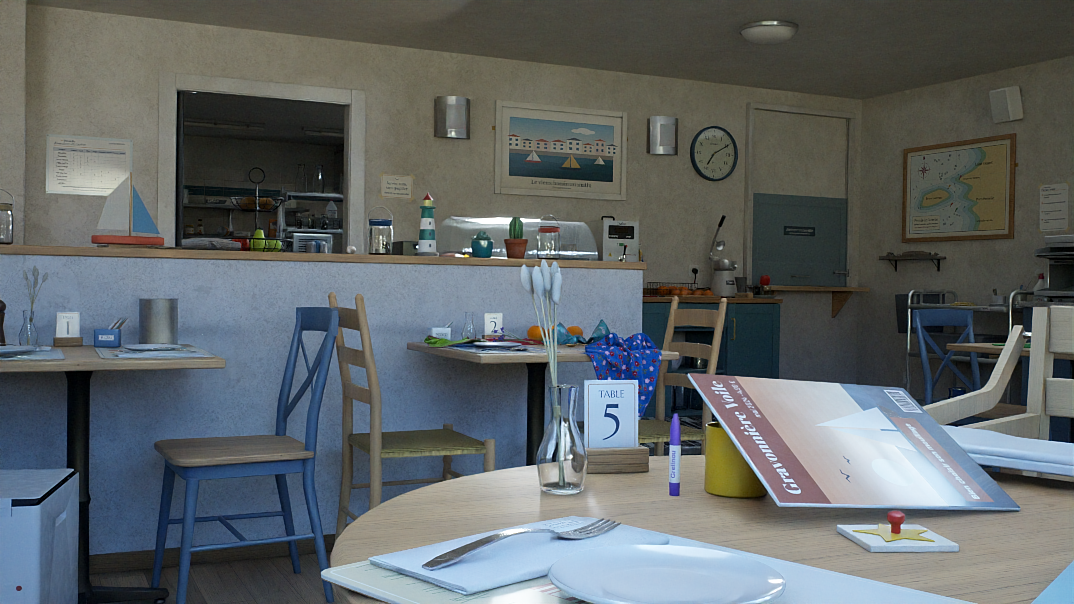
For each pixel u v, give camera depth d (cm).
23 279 335.3
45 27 596.3
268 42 648.7
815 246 827.4
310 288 374.0
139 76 617.8
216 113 973.0
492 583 74.1
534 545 84.2
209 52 634.1
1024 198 708.3
